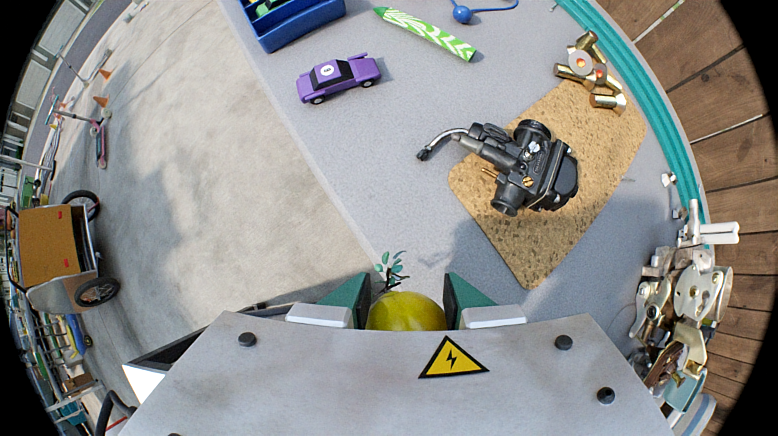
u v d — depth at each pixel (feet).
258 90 3.246
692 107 0.730
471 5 0.735
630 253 0.665
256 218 3.108
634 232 0.671
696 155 0.882
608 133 0.688
